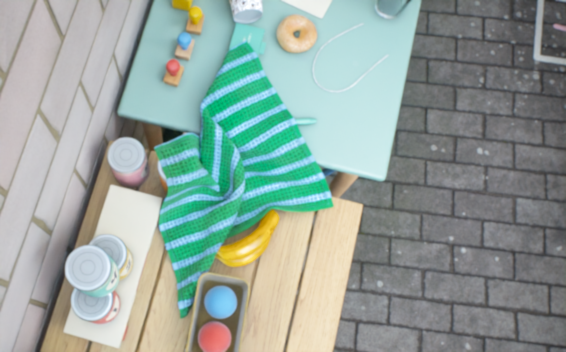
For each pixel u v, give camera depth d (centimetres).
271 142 117.3
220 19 125.4
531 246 184.0
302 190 117.2
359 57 122.4
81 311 97.9
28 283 97.9
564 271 181.8
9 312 92.4
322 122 118.9
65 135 97.1
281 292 112.4
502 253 183.6
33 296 102.4
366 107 119.6
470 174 190.4
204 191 115.6
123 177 111.6
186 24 125.3
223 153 116.8
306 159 117.0
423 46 202.4
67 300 112.9
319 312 111.3
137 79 122.2
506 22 204.0
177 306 112.2
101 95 111.9
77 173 110.5
